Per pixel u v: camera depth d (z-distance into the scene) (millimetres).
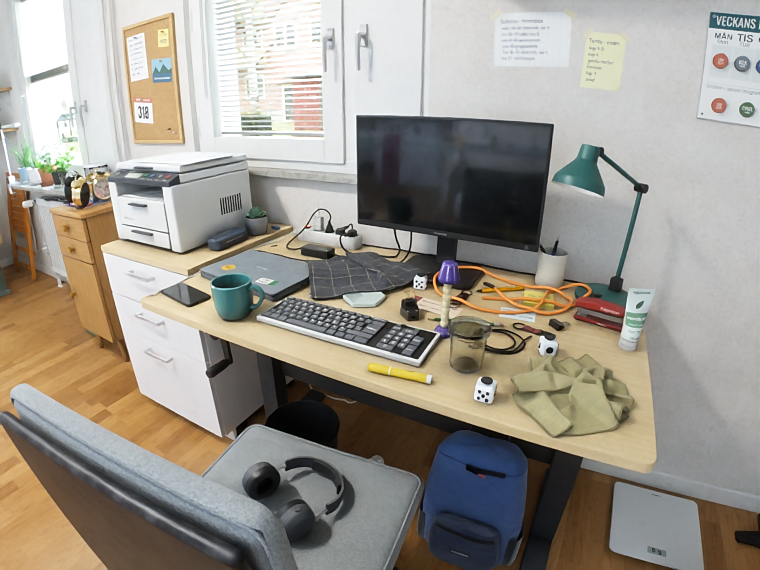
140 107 1875
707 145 953
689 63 905
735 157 927
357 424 1692
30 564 1021
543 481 1359
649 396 714
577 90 1063
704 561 1049
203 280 1195
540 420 667
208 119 1734
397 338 876
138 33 1721
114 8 1759
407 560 1149
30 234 2909
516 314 1010
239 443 974
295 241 1518
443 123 1071
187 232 1359
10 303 2633
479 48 1141
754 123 871
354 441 1604
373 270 1183
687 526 1148
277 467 865
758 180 916
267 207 1726
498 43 1112
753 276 995
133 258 1376
